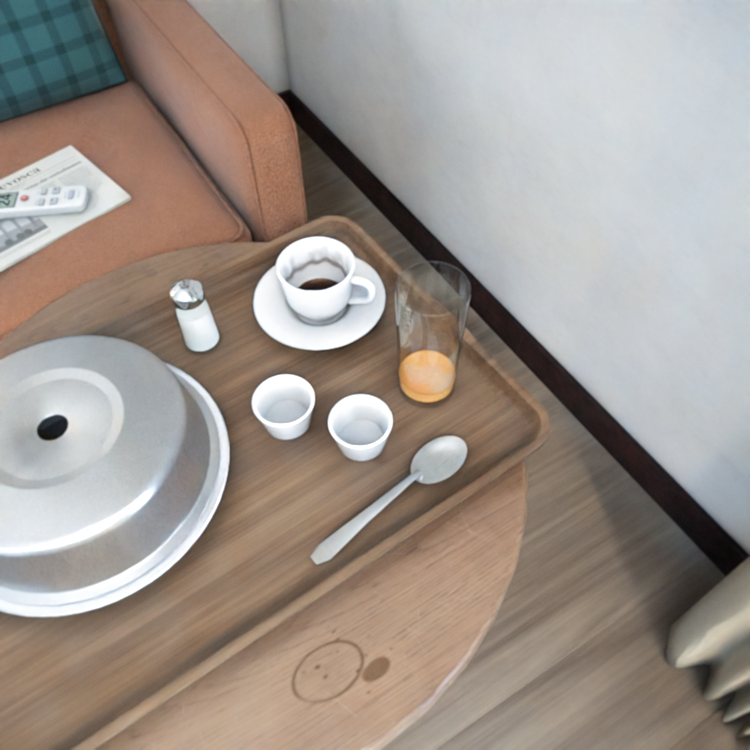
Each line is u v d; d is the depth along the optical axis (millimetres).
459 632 598
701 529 1210
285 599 613
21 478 579
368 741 551
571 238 1186
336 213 1772
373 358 764
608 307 1182
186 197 1169
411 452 695
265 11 1766
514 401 719
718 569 1218
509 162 1241
